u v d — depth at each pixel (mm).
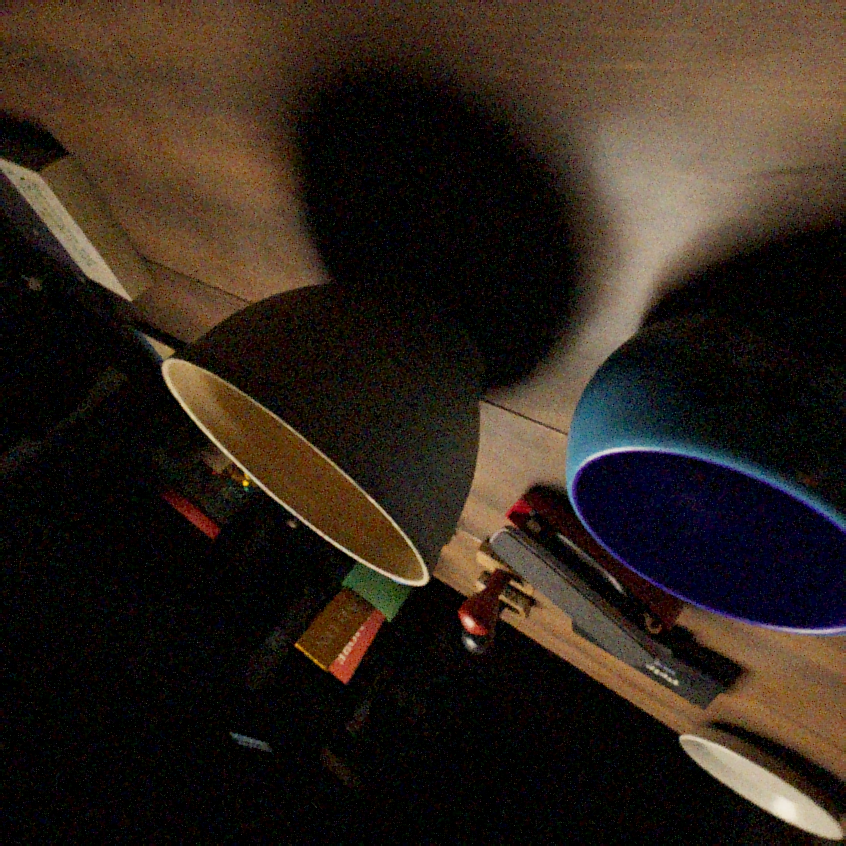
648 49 131
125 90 290
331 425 187
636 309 191
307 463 335
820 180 129
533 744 11024
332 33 183
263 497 2365
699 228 155
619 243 175
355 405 194
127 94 292
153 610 13789
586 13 133
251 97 232
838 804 427
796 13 110
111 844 4381
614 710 4566
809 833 1867
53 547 10884
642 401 147
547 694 5919
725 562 200
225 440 310
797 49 114
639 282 181
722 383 134
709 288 167
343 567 2508
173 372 250
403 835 12955
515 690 7118
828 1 106
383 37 172
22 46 325
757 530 203
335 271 296
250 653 18166
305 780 10789
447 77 169
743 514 209
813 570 181
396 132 198
